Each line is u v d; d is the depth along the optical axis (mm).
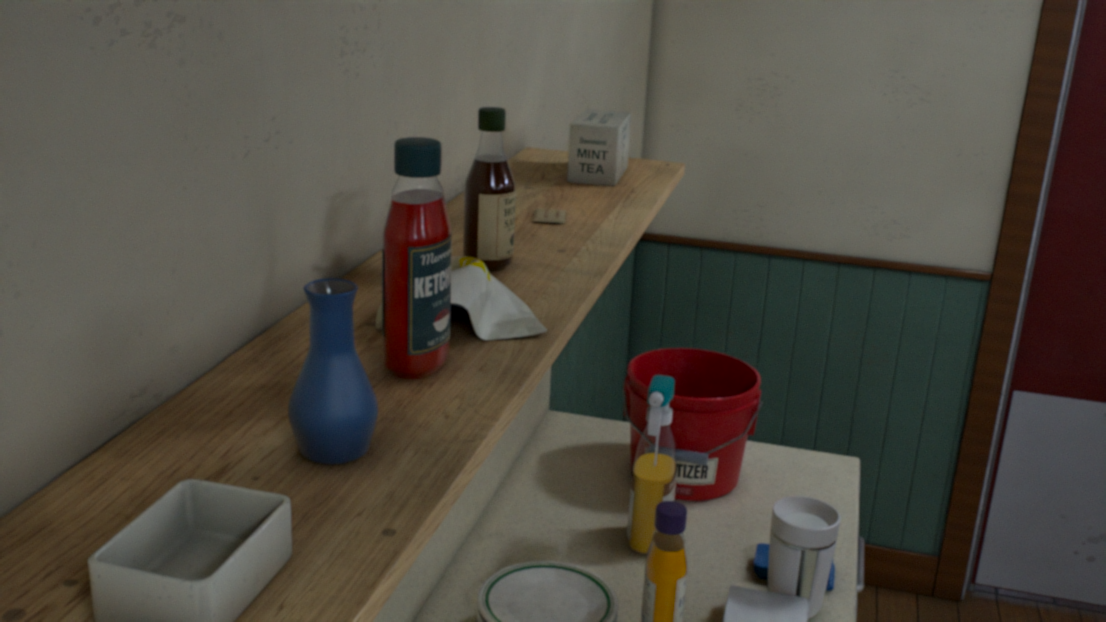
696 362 1946
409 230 941
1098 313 2913
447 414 929
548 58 1971
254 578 673
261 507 717
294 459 846
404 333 970
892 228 2932
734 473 1846
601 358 2831
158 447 853
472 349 1060
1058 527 3118
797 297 3051
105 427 859
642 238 3097
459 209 1511
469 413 932
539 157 1822
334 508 783
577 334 2513
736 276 3075
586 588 1481
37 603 667
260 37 1008
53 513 760
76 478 805
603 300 2760
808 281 3029
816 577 1507
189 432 878
